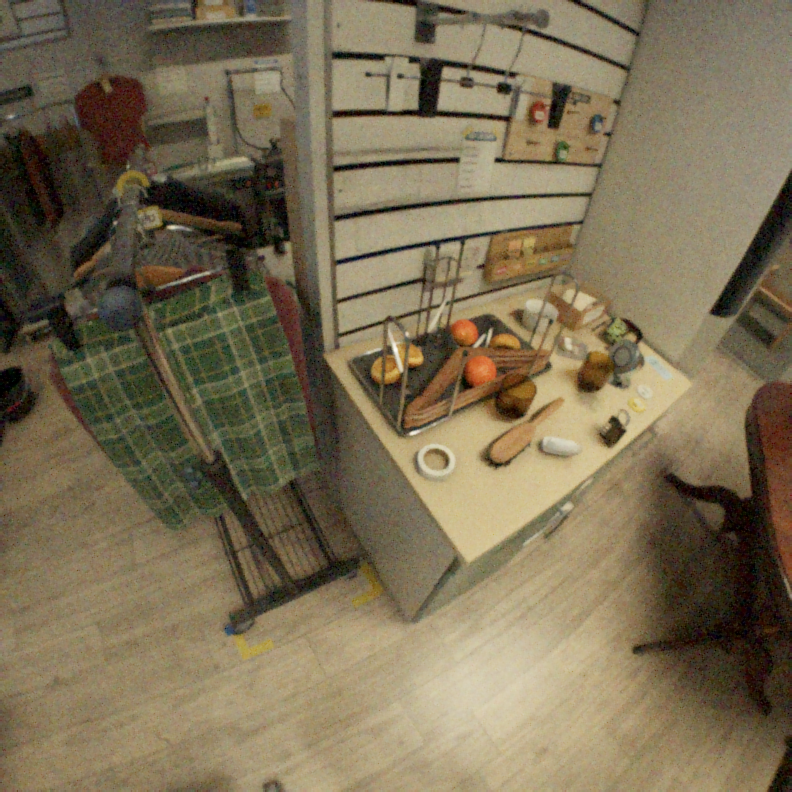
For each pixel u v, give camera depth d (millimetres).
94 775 755
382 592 1343
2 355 2151
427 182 725
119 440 575
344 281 802
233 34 1950
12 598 1102
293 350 762
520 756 926
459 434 761
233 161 2364
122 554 1335
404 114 606
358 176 644
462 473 698
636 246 951
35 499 1437
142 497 715
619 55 673
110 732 865
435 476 671
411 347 869
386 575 1258
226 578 1330
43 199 1690
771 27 408
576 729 974
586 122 777
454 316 1047
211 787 810
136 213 429
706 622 1194
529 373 842
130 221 390
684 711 961
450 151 695
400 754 942
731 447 1881
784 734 819
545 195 940
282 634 1206
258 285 549
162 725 921
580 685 1083
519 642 1211
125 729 884
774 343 2706
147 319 344
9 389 1806
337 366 882
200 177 2180
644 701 1012
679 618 1223
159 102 2040
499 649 1196
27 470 1539
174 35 1766
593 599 1314
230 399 658
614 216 974
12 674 905
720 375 2376
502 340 863
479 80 600
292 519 1532
